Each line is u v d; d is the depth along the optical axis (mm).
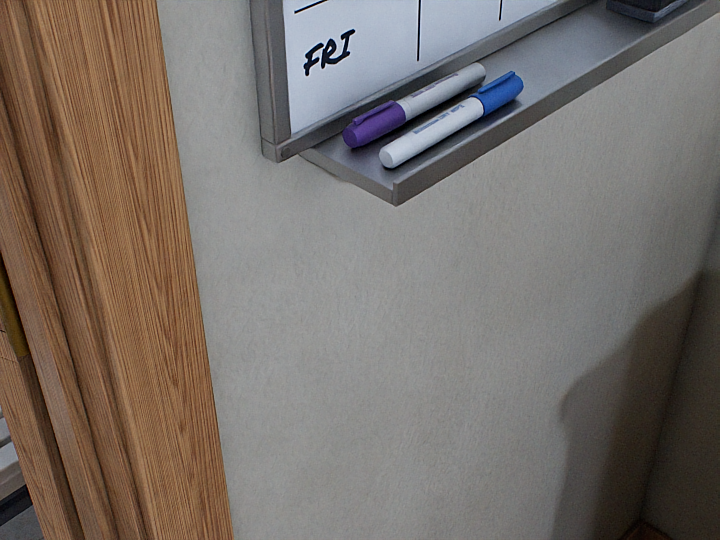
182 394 644
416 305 841
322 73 613
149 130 529
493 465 1121
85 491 700
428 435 967
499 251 908
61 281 575
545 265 992
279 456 788
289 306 711
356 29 618
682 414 1516
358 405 843
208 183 598
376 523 967
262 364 718
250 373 712
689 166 1159
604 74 715
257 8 556
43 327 599
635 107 984
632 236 1126
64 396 634
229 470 746
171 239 576
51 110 490
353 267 748
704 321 1403
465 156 627
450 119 630
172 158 549
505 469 1153
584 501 1429
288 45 581
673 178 1139
